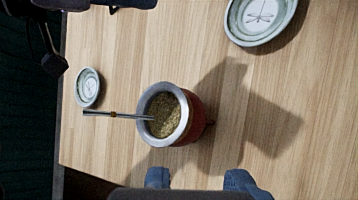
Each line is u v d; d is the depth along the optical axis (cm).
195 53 40.2
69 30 62.6
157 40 45.0
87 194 201.6
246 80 35.3
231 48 36.4
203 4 38.9
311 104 30.4
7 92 172.2
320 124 29.9
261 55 33.8
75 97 58.4
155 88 32.4
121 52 51.1
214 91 38.5
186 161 42.5
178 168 43.6
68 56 63.5
